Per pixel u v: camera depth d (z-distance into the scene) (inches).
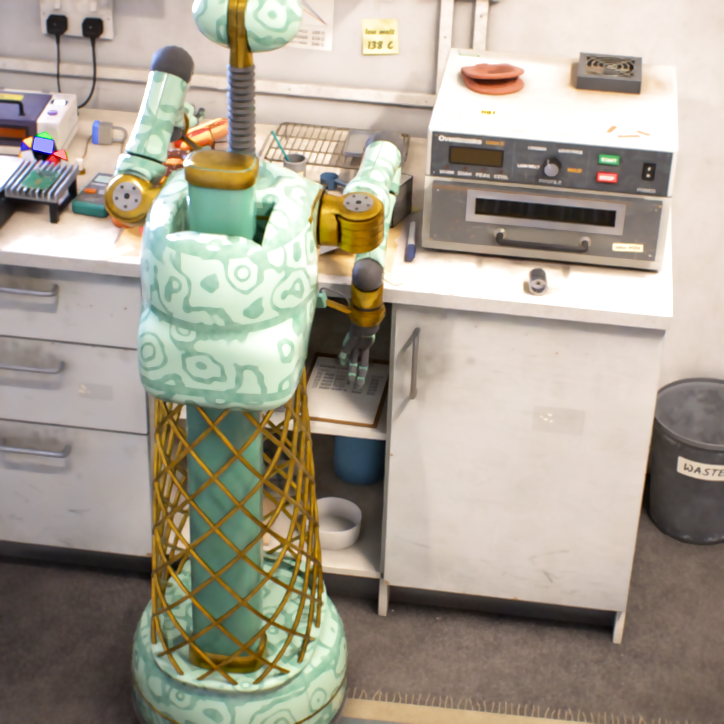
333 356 136.69
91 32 137.94
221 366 104.13
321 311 142.68
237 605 114.90
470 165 119.23
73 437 130.95
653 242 119.70
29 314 125.58
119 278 122.88
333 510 139.99
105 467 132.04
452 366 122.88
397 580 133.90
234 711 119.61
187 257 101.31
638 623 137.17
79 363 127.26
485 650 133.93
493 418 124.73
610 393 122.24
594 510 127.78
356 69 138.25
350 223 107.81
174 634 123.51
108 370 127.23
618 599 131.86
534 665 132.68
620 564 130.08
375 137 115.90
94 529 135.44
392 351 123.76
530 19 134.03
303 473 115.70
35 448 132.01
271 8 101.55
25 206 127.63
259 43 102.53
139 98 142.28
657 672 132.46
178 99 111.57
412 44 136.47
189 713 120.35
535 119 119.87
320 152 134.02
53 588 138.46
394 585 137.67
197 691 119.75
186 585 128.08
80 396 128.83
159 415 110.59
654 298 119.23
